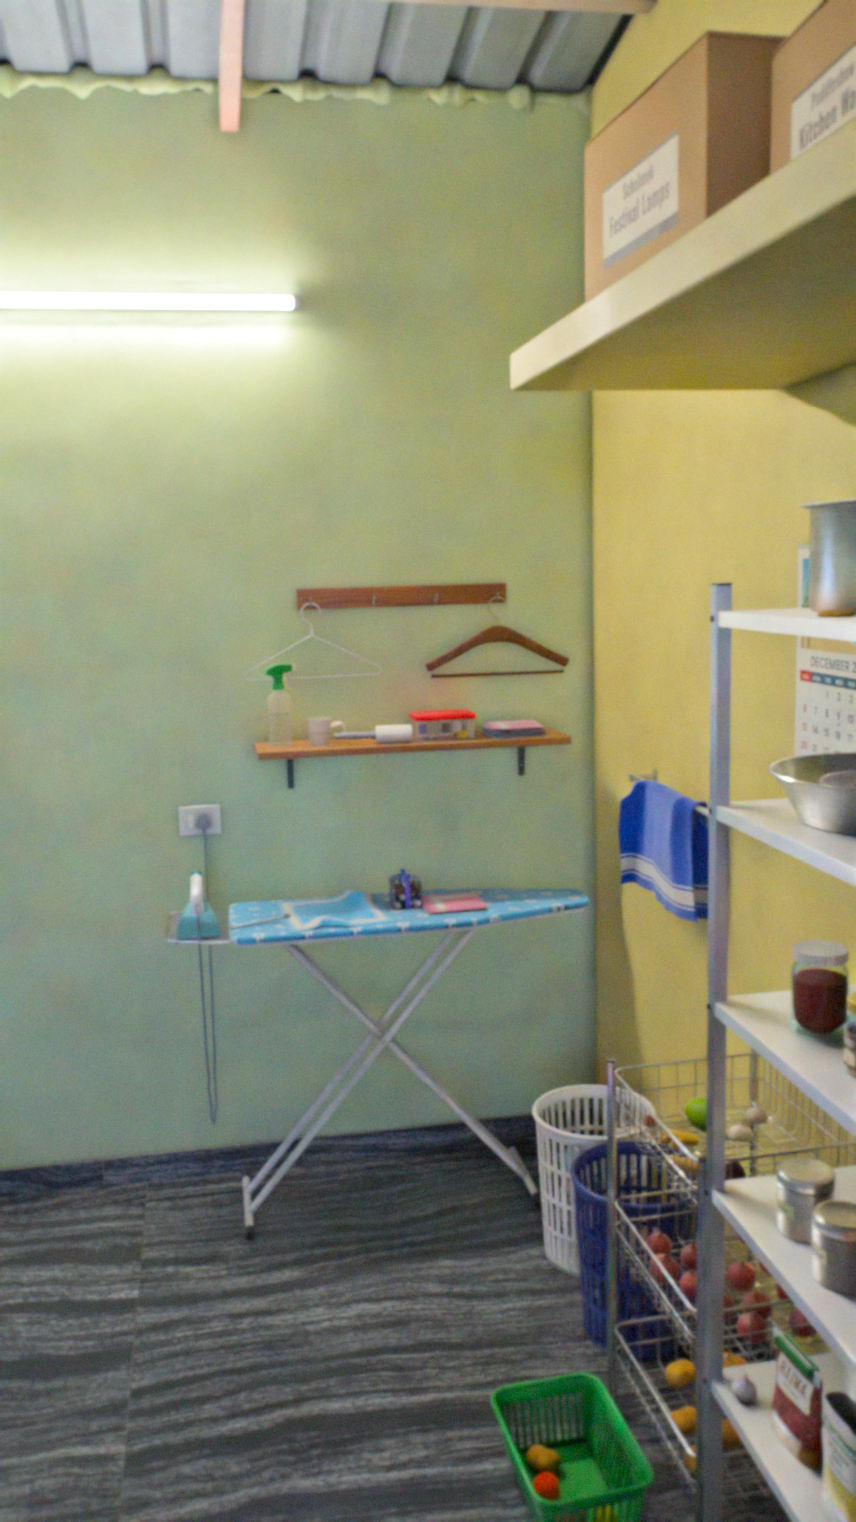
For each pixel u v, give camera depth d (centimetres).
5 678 346.8
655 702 325.5
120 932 362.7
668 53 294.4
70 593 346.5
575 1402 258.3
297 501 353.7
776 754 257.5
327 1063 379.7
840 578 168.6
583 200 355.5
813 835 170.6
